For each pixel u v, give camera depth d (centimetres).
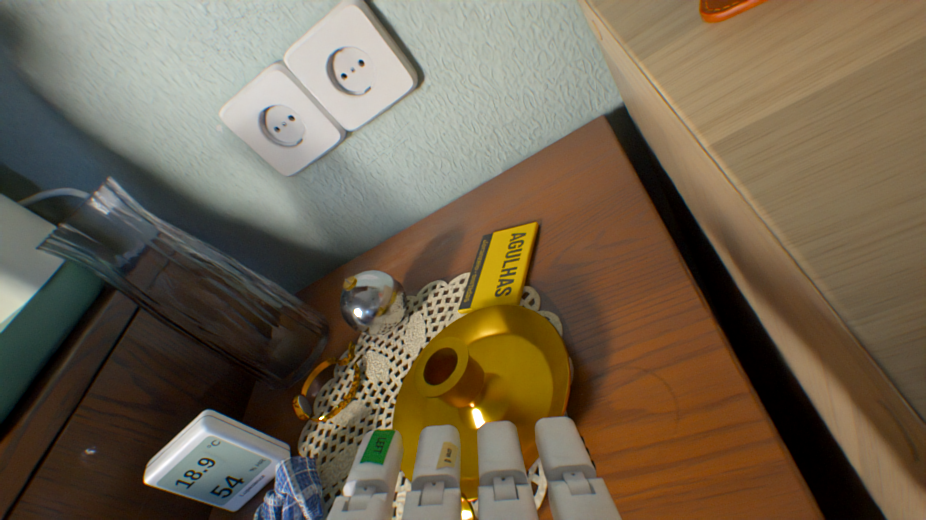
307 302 49.7
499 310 29.5
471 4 35.5
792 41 15.7
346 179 46.1
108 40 36.6
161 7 35.1
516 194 39.0
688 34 19.5
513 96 40.6
